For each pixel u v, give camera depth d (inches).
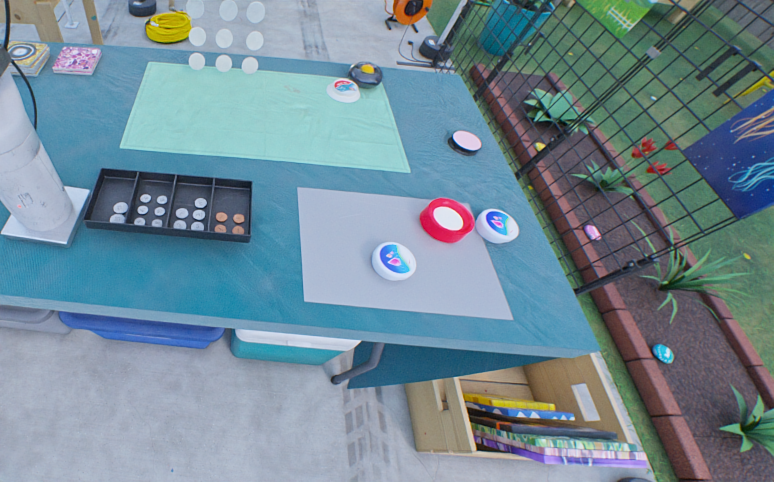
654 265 51.12
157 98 30.75
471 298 20.86
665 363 46.18
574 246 56.90
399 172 26.58
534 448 30.48
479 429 36.57
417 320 20.07
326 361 44.76
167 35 88.95
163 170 26.05
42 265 21.46
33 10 52.26
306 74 33.43
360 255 22.36
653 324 49.42
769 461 39.04
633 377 46.11
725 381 44.74
